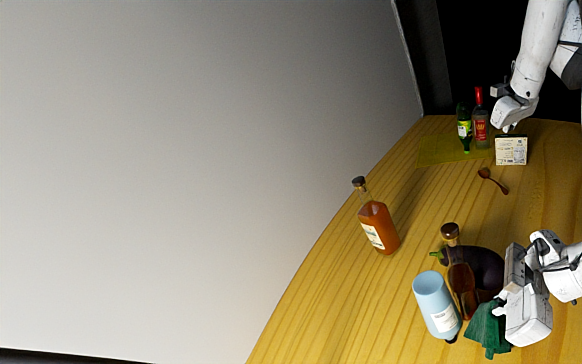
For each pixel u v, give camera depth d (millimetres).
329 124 781
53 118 442
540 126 1217
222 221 563
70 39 459
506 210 896
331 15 771
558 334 696
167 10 525
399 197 951
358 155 951
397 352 678
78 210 447
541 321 445
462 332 700
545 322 453
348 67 820
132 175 476
